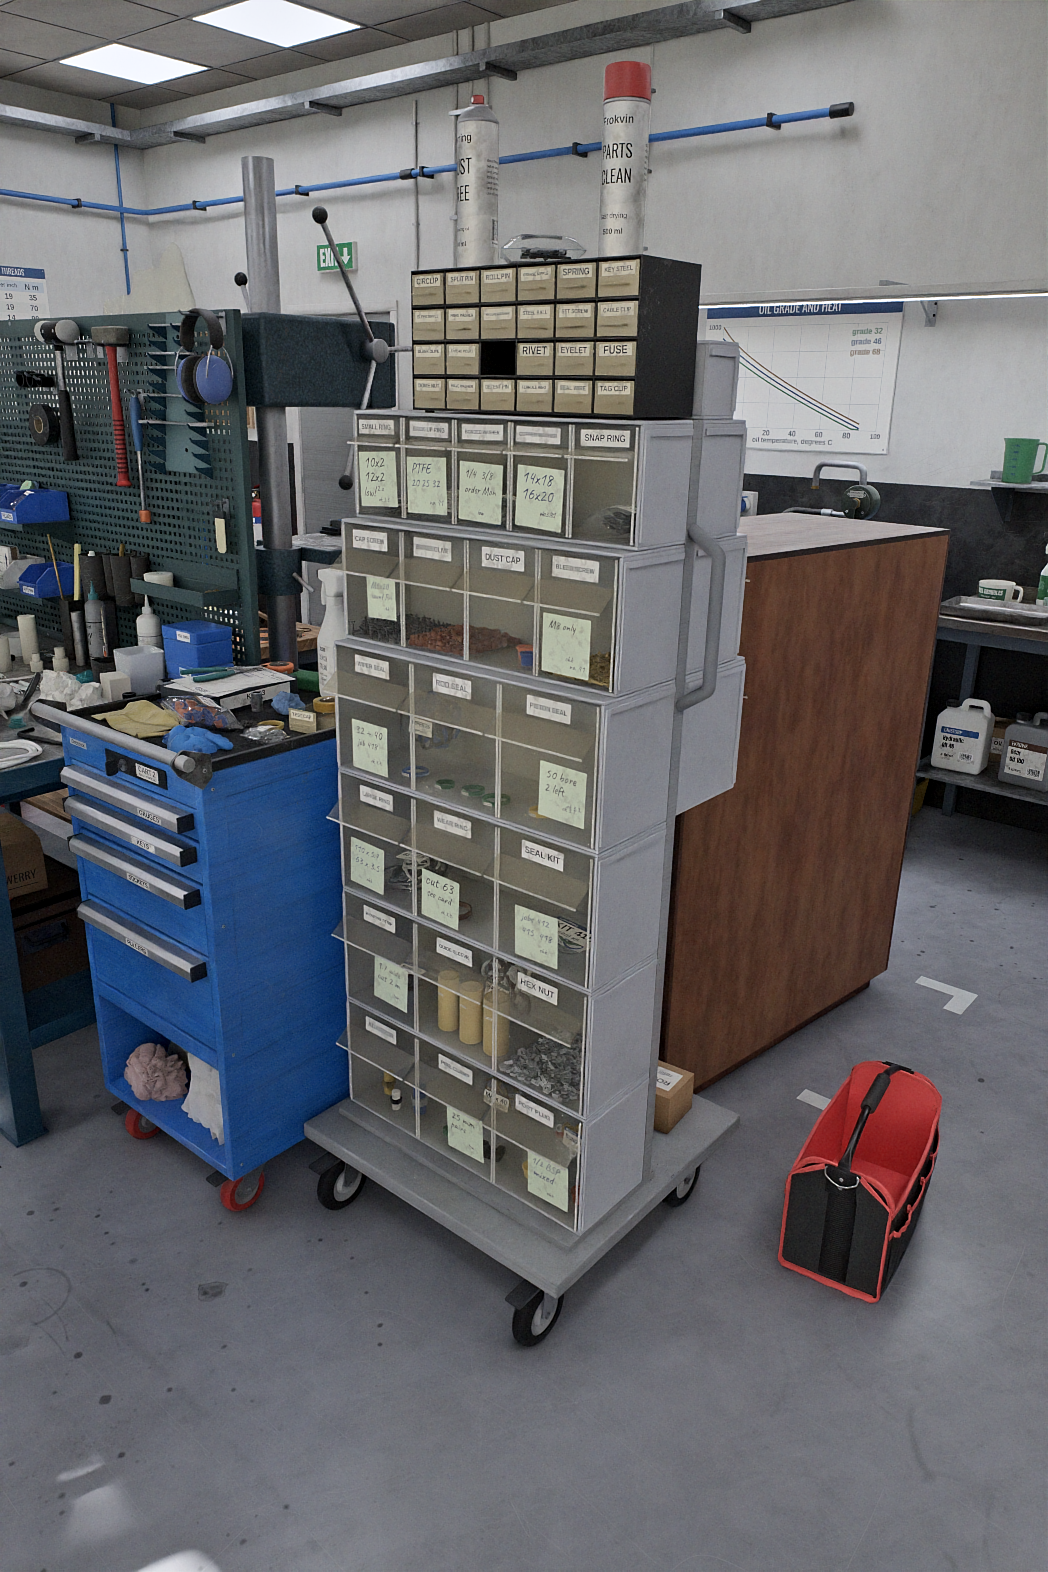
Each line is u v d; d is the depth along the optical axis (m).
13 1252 2.157
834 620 2.504
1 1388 1.865
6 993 2.354
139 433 2.654
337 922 2.223
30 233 6.491
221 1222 2.245
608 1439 1.795
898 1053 2.872
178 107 6.580
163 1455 1.754
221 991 2.033
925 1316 2.049
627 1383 1.898
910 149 4.065
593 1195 1.944
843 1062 2.828
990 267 3.990
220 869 1.966
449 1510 1.677
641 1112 2.014
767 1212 2.302
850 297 3.862
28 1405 1.835
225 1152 2.159
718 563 1.666
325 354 2.577
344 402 2.651
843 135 4.204
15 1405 1.835
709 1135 2.238
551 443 1.641
